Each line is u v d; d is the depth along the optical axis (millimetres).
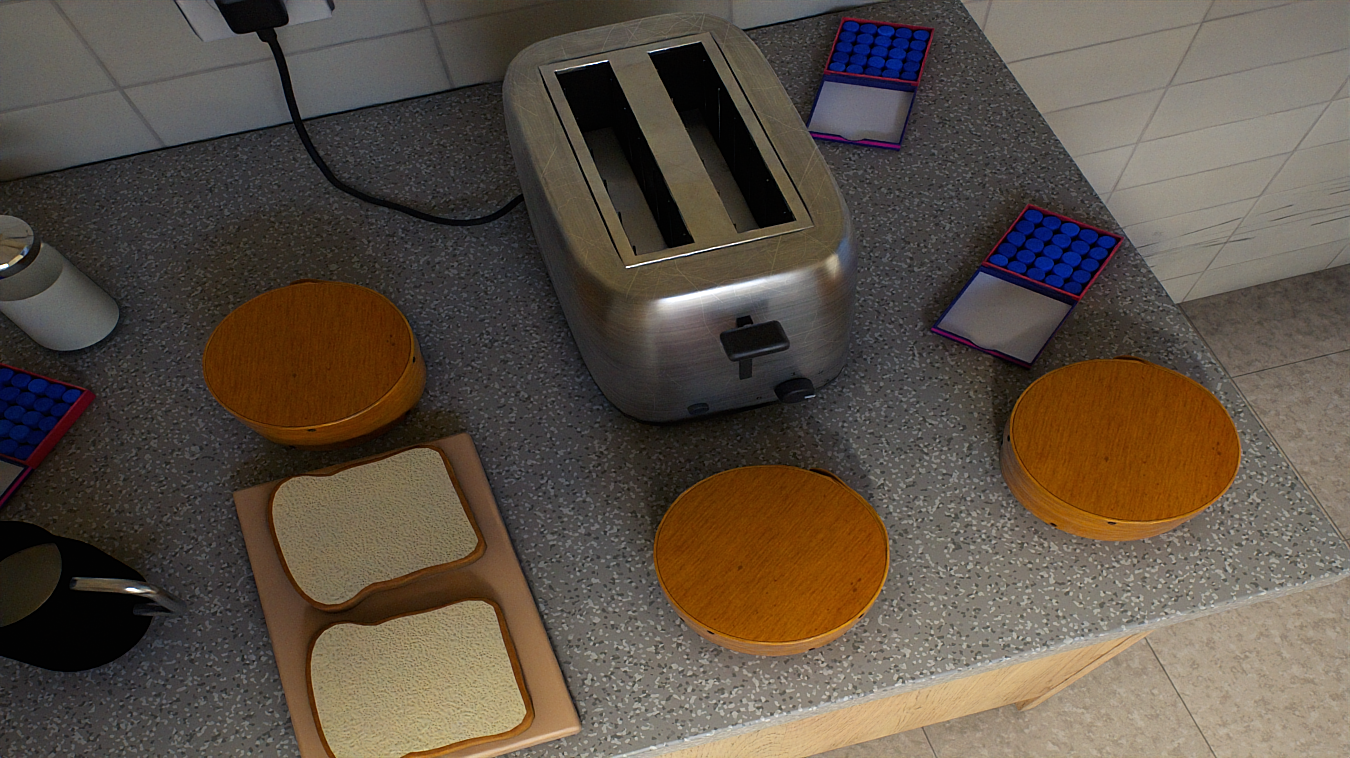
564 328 912
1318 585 817
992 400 868
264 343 854
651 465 852
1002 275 911
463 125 1016
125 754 765
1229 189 1599
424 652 762
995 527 820
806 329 765
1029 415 803
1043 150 979
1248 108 1412
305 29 937
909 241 940
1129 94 1322
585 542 825
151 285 946
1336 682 1632
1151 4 1177
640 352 750
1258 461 836
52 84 925
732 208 817
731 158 839
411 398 870
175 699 782
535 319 917
